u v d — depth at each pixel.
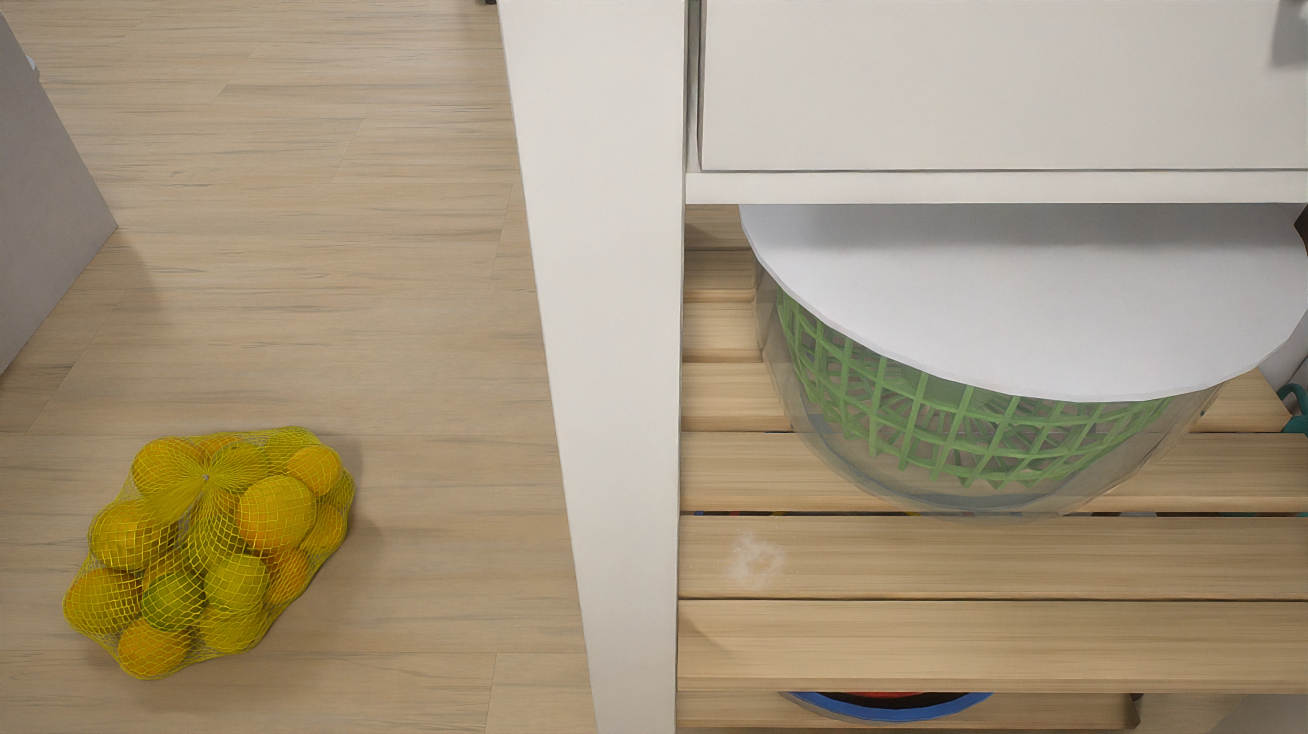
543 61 0.193
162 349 1.259
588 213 0.222
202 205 1.528
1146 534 0.461
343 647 0.920
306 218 1.496
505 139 1.684
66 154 1.356
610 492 0.305
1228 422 0.525
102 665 0.908
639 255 0.231
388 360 1.238
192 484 0.904
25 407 1.178
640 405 0.273
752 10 0.183
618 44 0.190
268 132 1.712
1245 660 0.410
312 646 0.922
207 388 1.201
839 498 0.483
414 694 0.883
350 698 0.880
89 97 1.825
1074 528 0.464
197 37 2.038
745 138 0.204
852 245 0.392
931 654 0.413
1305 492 0.480
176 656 0.875
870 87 0.195
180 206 1.526
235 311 1.319
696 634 0.422
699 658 0.413
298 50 1.982
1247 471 0.491
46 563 0.999
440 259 1.409
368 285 1.362
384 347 1.258
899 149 0.206
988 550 0.455
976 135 0.203
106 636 0.932
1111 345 0.345
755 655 0.414
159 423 1.155
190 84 1.864
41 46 2.010
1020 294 0.364
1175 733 0.847
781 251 0.401
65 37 2.044
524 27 0.188
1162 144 0.204
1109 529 0.463
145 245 1.444
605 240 0.228
